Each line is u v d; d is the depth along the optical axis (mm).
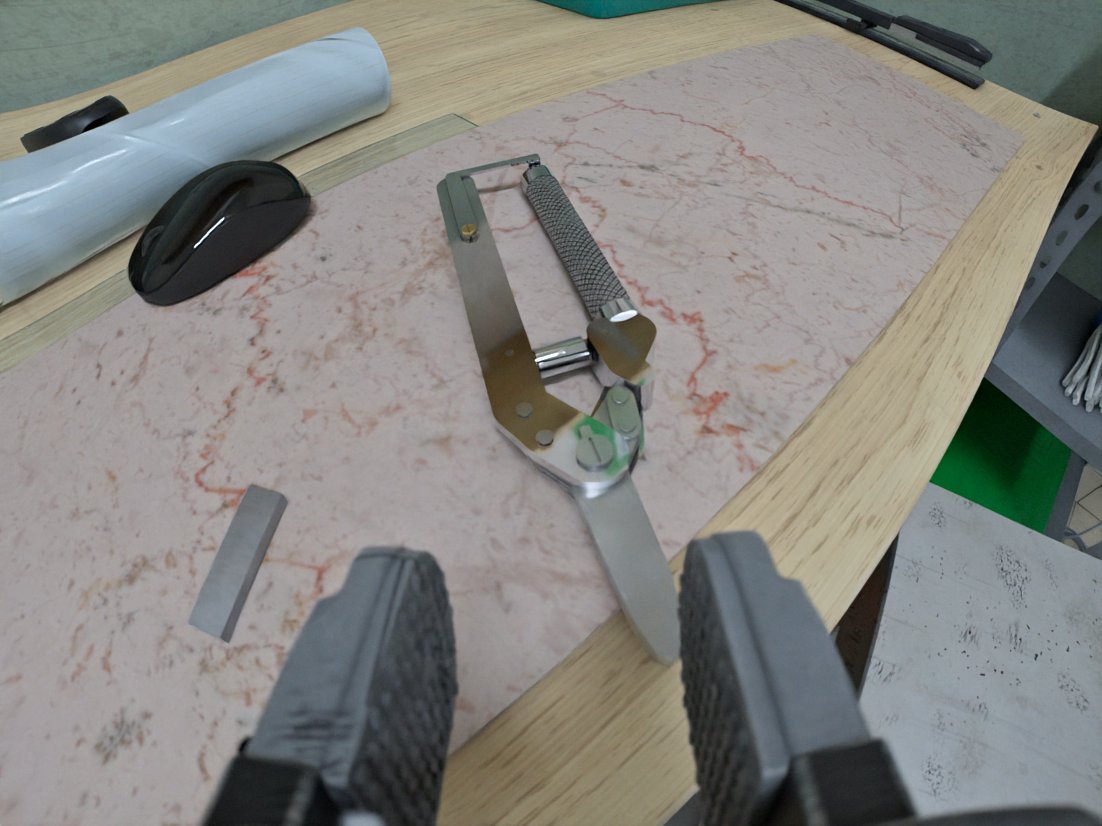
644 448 198
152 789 121
